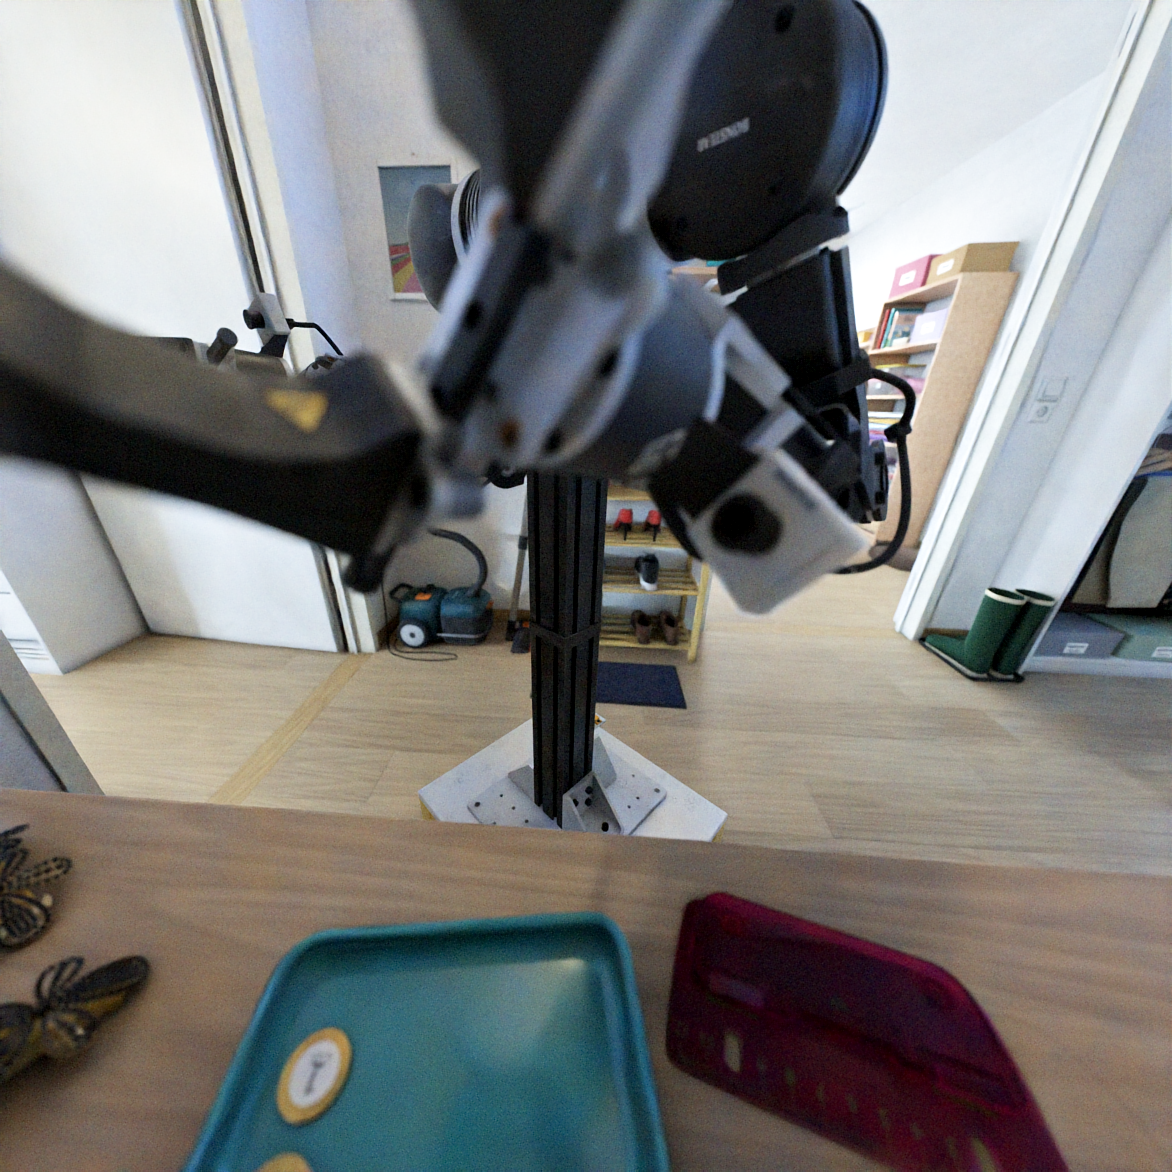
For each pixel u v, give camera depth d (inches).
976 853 41.53
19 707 27.17
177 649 73.59
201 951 7.46
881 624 84.98
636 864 8.95
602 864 8.94
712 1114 5.81
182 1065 6.18
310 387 3.43
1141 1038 6.56
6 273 2.15
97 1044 6.37
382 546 4.36
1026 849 41.96
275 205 48.03
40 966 7.23
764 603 4.78
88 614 69.49
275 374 3.35
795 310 9.75
